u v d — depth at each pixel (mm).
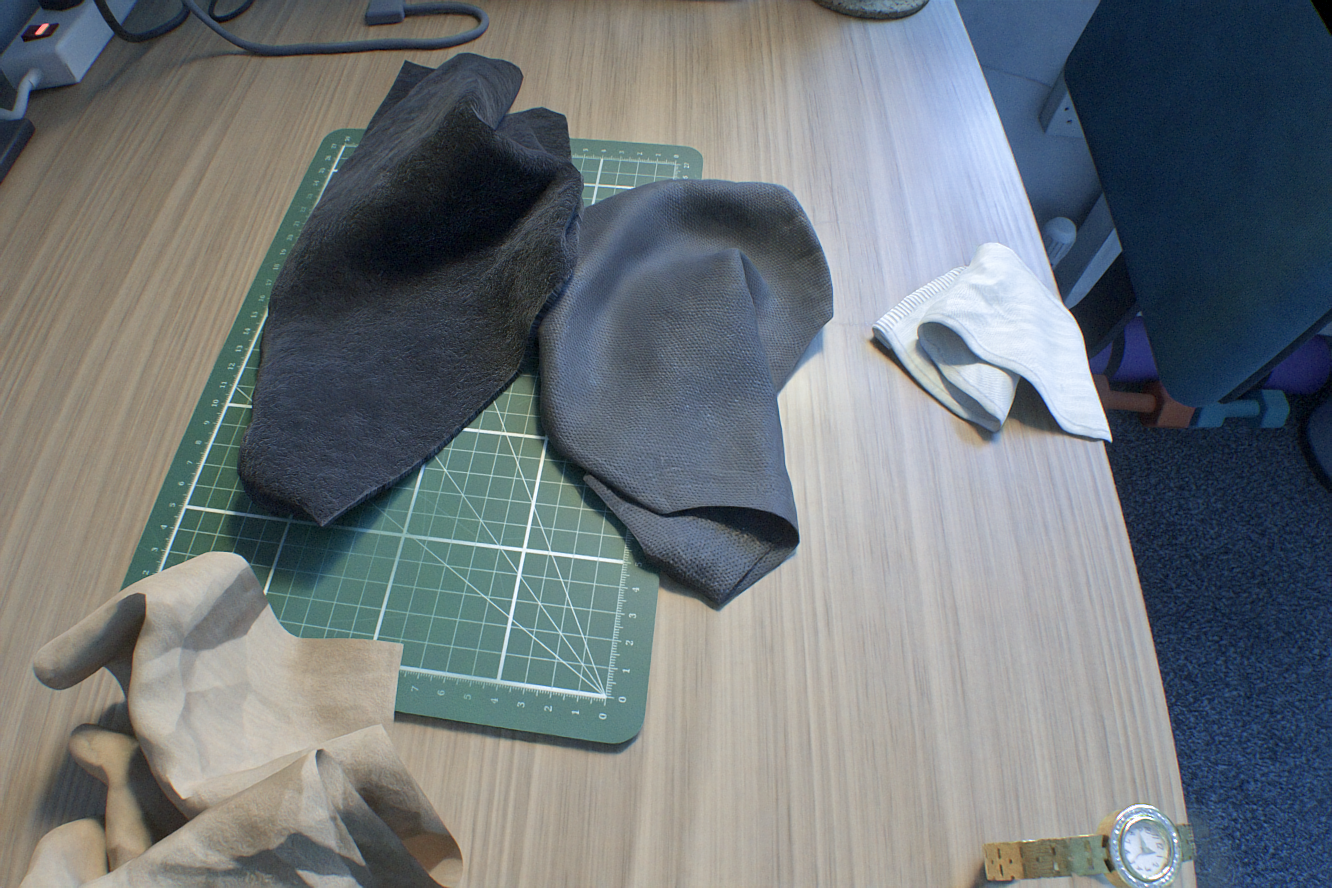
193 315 346
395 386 309
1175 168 504
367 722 250
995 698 254
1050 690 254
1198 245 475
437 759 250
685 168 376
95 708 259
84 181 399
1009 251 327
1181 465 1115
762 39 435
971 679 257
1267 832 853
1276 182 401
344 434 289
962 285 313
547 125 389
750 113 401
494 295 325
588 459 288
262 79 435
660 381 300
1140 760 241
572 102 410
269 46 443
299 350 308
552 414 295
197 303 349
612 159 381
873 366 320
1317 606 995
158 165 401
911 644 264
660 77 418
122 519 296
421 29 451
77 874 203
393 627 268
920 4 445
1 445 315
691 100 408
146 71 449
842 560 279
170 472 302
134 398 324
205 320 344
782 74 418
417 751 251
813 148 387
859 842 234
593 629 266
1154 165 529
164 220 379
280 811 190
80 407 323
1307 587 1012
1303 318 399
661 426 294
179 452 306
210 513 292
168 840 184
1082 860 182
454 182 314
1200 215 474
